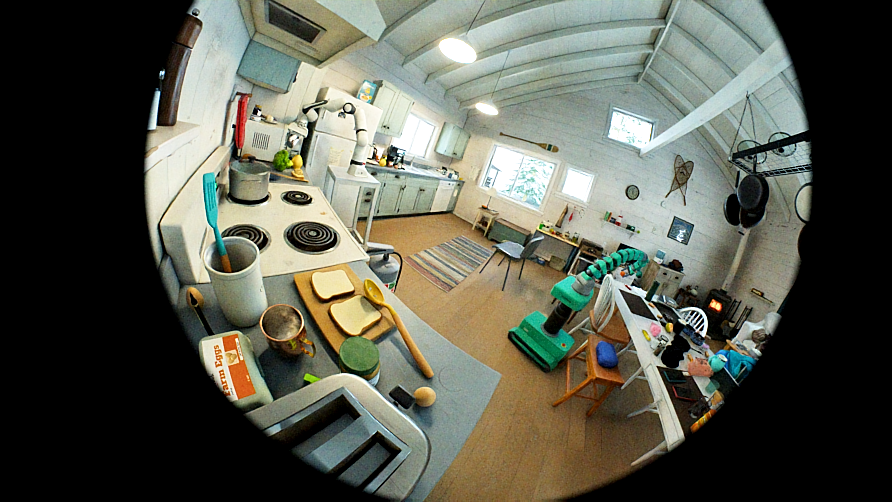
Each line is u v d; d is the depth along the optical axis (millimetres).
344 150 1717
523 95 4143
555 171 3691
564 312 1148
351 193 1951
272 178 655
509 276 2481
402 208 3063
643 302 1041
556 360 967
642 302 1040
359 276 474
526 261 3208
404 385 210
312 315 244
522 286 2287
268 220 423
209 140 230
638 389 587
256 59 376
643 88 2890
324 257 464
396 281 1118
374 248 907
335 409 67
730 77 868
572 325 1585
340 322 265
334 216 734
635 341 633
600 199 3229
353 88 2105
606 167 3232
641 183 2857
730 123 1239
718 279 1555
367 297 366
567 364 905
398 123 2725
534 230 3763
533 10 1721
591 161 3385
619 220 2897
